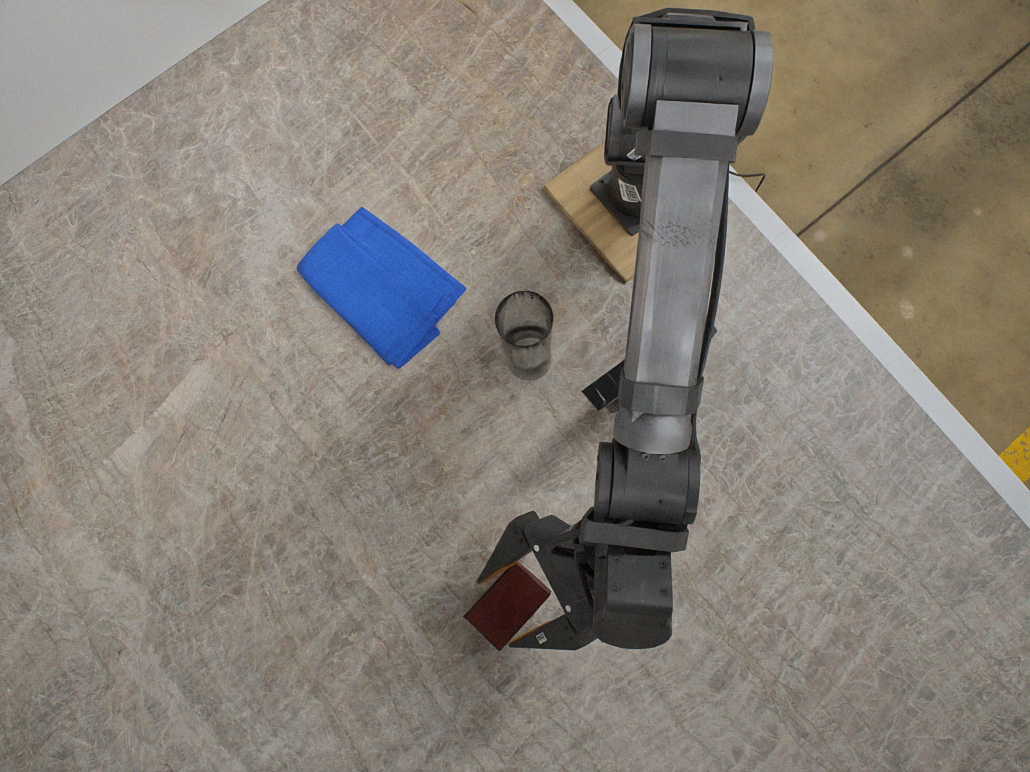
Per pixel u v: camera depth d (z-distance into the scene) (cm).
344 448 80.1
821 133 166.5
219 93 91.0
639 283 46.0
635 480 49.3
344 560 77.5
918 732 70.7
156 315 84.8
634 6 176.5
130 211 88.0
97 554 79.0
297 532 78.4
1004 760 69.7
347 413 81.0
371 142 88.2
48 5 75.6
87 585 78.3
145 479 80.6
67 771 74.2
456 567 76.7
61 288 86.3
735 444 77.9
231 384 82.4
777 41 172.4
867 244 160.0
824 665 72.6
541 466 78.5
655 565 51.3
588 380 80.3
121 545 79.1
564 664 74.0
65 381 83.6
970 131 164.7
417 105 89.0
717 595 74.6
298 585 77.1
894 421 77.5
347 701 74.3
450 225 85.3
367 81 90.2
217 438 81.2
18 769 74.4
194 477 80.3
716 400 79.1
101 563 78.8
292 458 80.2
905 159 164.0
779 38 172.5
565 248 83.9
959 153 163.6
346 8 92.7
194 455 80.9
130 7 81.9
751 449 77.7
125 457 81.2
